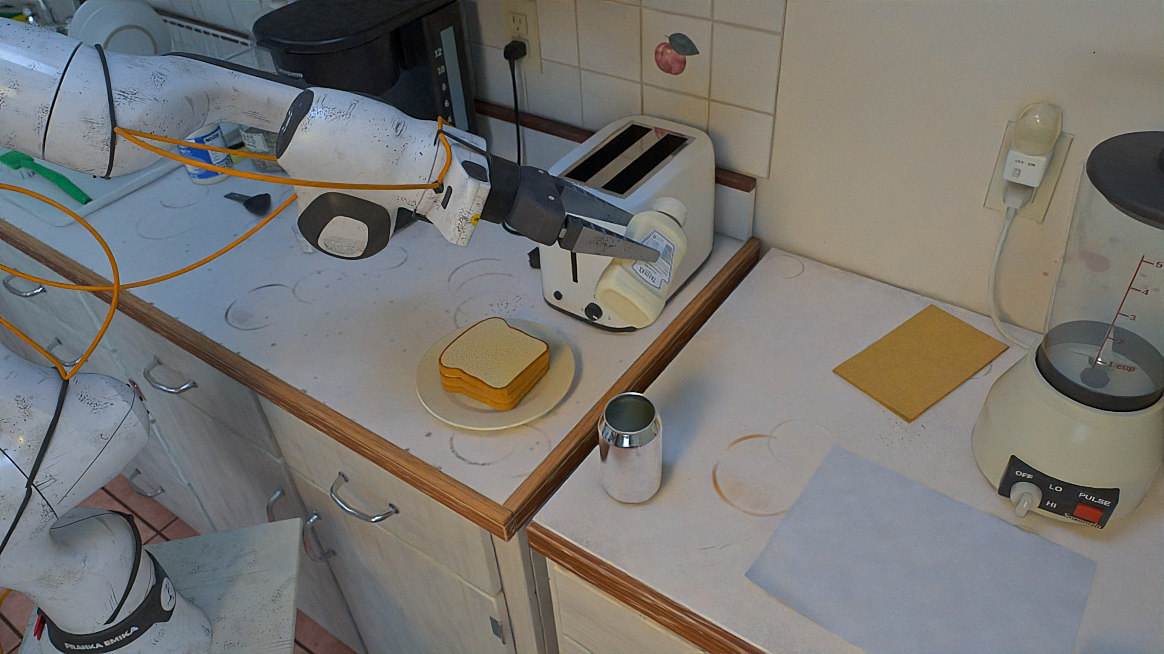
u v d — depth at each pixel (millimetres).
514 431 996
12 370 767
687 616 808
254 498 1466
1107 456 797
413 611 1295
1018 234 1035
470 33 1379
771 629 793
